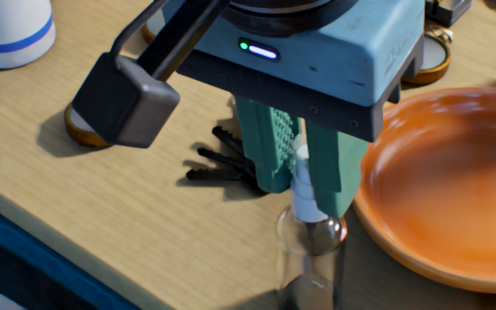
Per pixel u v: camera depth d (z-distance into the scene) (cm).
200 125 64.1
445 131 61.5
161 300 54.0
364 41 33.6
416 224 56.0
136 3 74.3
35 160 62.4
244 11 34.1
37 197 60.0
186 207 58.9
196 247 56.6
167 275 55.2
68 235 57.7
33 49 68.8
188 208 58.8
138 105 30.7
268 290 54.1
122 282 55.8
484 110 61.6
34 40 68.4
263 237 56.9
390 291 53.7
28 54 68.8
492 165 59.0
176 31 32.4
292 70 36.1
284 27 34.0
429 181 58.3
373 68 34.0
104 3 74.5
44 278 62.7
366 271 54.8
